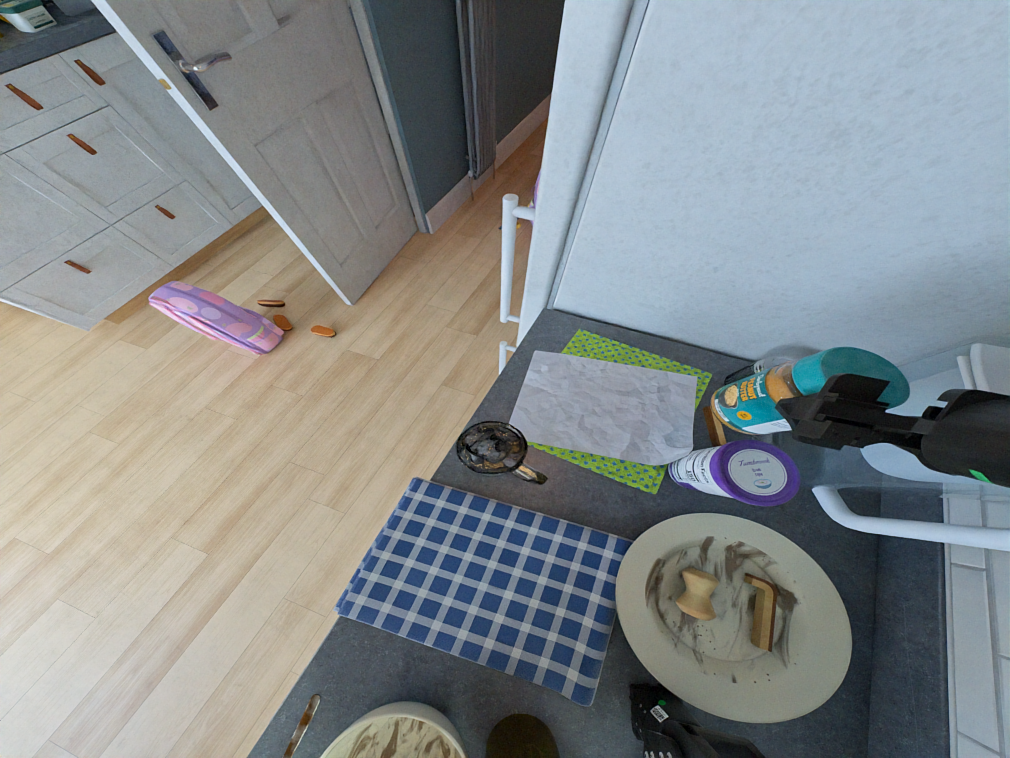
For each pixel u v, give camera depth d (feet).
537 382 1.648
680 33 0.720
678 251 1.252
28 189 3.901
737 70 0.744
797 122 0.794
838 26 0.642
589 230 1.297
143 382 4.931
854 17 0.626
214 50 2.632
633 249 1.314
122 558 3.879
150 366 5.056
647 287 1.488
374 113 4.283
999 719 0.884
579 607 1.220
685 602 1.154
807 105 0.760
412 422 4.649
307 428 4.607
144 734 3.198
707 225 1.116
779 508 1.395
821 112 0.764
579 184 1.146
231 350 5.188
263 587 3.749
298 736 1.064
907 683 1.057
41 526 4.035
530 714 1.101
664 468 1.456
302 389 4.881
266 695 3.328
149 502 4.162
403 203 5.642
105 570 3.824
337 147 4.035
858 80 0.699
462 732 1.081
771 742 1.071
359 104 4.061
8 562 3.860
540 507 1.396
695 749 0.780
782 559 1.250
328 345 5.233
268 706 3.291
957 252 0.943
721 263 1.240
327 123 3.778
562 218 1.288
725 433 1.545
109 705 3.293
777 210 0.997
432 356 5.142
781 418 0.878
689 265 1.297
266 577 3.794
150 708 3.283
